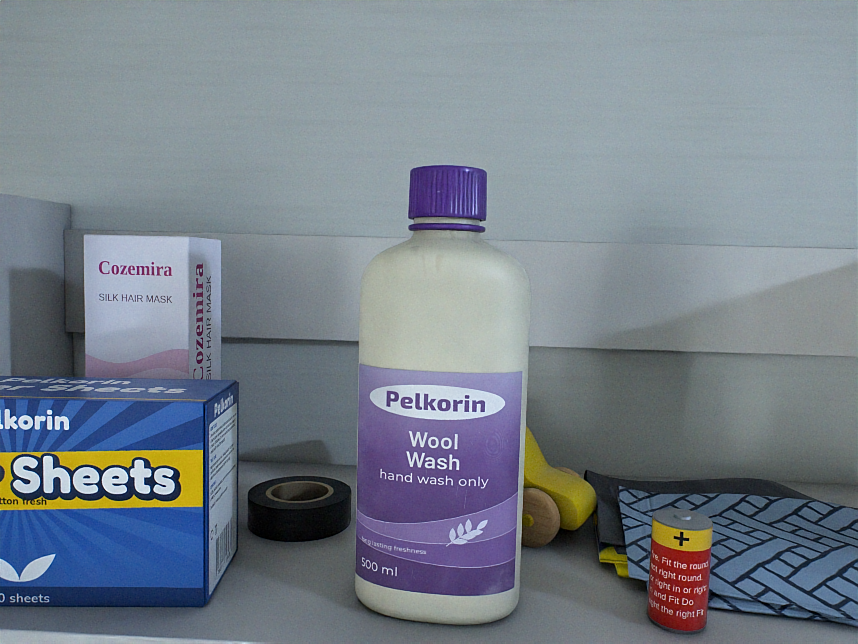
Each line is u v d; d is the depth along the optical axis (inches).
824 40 19.92
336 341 21.30
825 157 20.19
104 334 16.44
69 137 21.17
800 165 20.24
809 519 15.74
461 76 20.48
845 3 19.82
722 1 19.97
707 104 20.22
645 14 20.10
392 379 11.70
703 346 20.24
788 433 20.89
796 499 16.50
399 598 11.95
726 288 20.08
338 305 20.64
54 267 20.46
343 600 12.76
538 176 20.61
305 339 20.79
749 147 20.26
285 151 20.90
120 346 16.40
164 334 16.22
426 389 11.55
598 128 20.42
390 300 11.62
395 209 20.89
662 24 20.10
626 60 20.22
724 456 21.03
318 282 20.61
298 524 15.35
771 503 16.33
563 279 20.27
